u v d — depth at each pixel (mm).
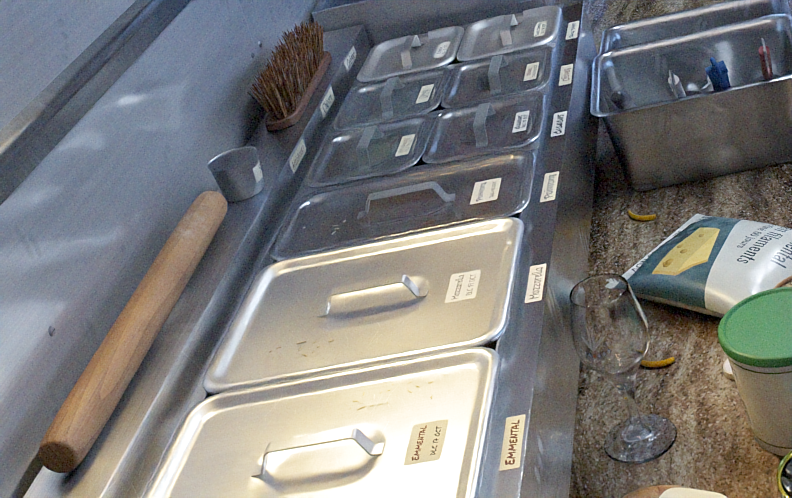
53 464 1254
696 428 1522
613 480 1475
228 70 1956
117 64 1604
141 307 1448
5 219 1329
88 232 1478
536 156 1770
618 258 1913
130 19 1631
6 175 1329
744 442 1480
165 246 1574
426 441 1231
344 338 1436
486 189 1686
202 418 1356
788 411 1407
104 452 1284
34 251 1367
